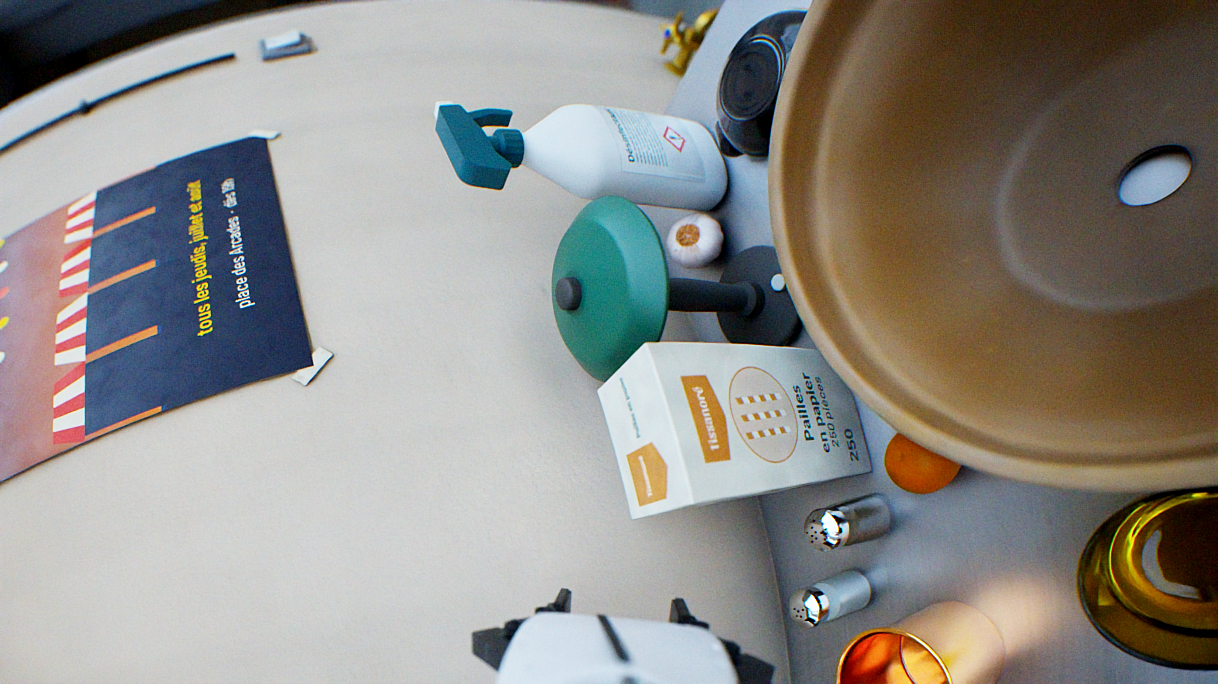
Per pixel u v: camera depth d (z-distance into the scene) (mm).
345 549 342
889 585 216
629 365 224
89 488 341
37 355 340
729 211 234
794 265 142
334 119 344
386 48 346
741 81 125
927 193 86
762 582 342
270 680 341
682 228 264
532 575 342
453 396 342
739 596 342
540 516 342
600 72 347
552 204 344
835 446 209
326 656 341
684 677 126
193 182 340
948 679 130
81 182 343
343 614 341
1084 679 85
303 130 344
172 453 342
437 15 347
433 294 343
